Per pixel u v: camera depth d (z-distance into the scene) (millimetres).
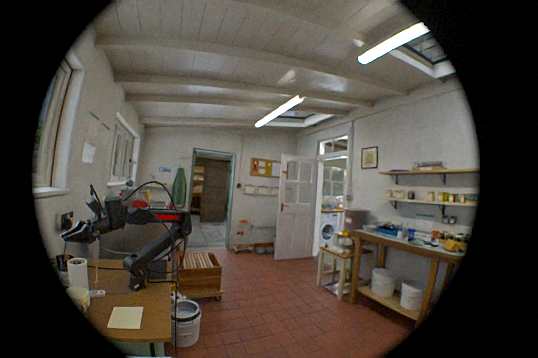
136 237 1162
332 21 1131
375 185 2641
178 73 1685
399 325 1638
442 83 1809
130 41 1104
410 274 2030
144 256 733
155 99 2083
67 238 507
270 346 1455
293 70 1787
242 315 1857
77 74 1002
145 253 741
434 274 1368
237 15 1069
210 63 1578
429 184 1980
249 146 4108
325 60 1622
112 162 2113
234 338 1523
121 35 1081
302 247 3662
